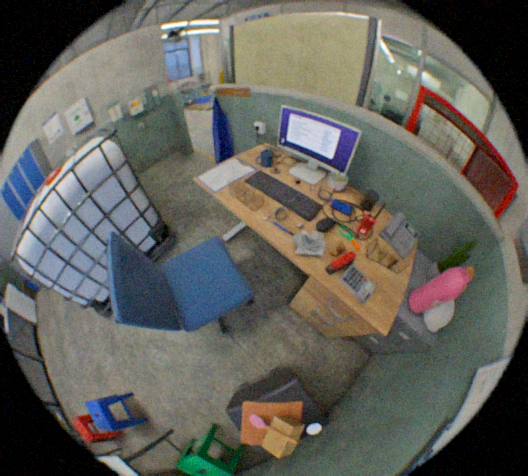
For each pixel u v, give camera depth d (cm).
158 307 61.6
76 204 56.9
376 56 33.9
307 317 108.5
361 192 90.4
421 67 40.6
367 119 58.8
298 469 26.1
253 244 155.1
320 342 107.6
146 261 74.6
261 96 91.1
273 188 86.2
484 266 31.5
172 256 146.9
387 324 49.3
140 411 61.2
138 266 64.3
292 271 140.6
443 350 35.3
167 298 75.8
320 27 35.2
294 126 78.0
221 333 111.9
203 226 166.4
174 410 70.6
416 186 59.7
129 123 162.3
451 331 37.9
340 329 79.7
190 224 167.9
